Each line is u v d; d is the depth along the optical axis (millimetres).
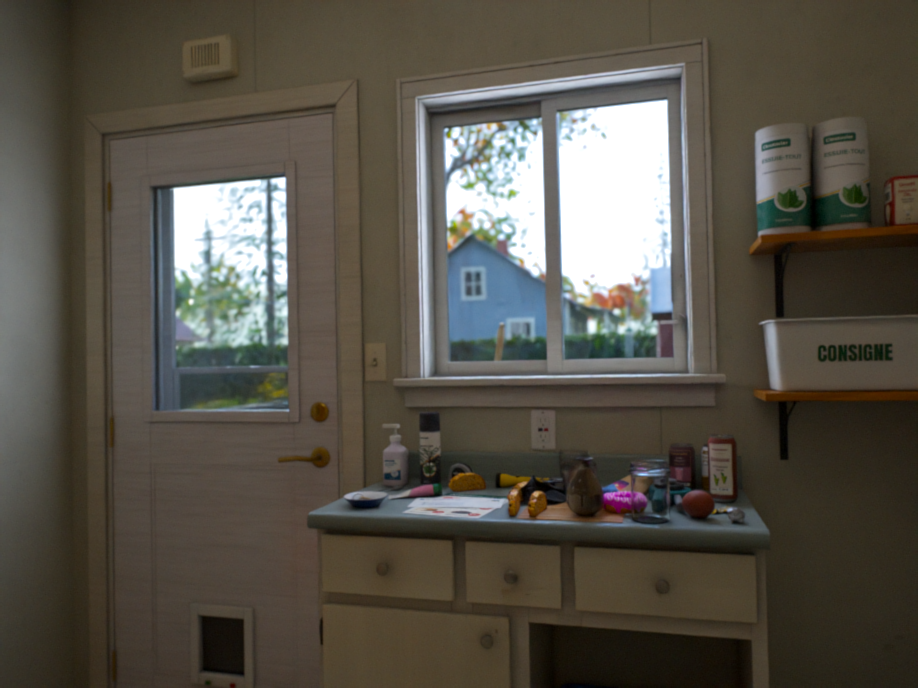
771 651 1855
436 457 1934
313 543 2212
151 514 2373
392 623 1628
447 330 2220
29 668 2271
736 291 1891
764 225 1767
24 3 2317
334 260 2207
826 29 1842
